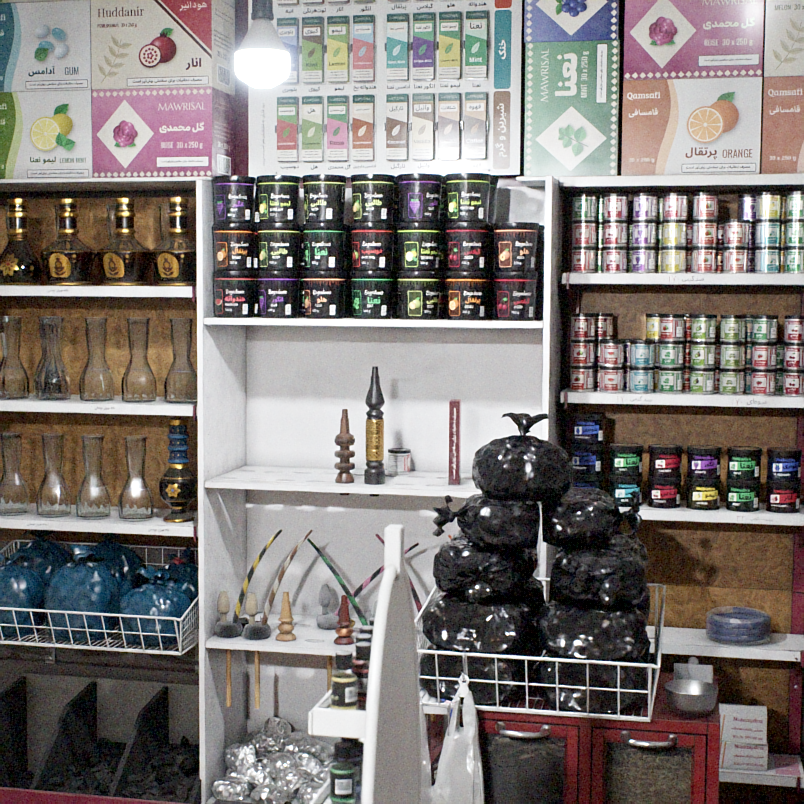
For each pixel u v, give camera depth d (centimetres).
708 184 333.2
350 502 378.6
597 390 350.6
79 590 360.2
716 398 336.8
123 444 391.9
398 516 376.1
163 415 388.6
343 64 359.8
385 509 376.7
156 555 393.1
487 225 335.0
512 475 271.5
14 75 362.3
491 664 268.3
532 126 342.3
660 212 344.5
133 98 355.5
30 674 402.5
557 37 339.2
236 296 347.3
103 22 355.6
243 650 385.7
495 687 268.5
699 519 340.0
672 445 346.2
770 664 358.2
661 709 269.3
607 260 341.4
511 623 267.0
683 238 337.1
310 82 362.4
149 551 393.4
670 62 334.1
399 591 169.7
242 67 253.2
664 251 338.6
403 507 375.5
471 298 334.4
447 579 271.5
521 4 351.5
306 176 340.9
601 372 344.3
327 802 166.0
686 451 358.4
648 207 337.6
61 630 362.3
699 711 262.5
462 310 334.9
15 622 358.2
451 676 269.9
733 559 358.1
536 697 276.8
